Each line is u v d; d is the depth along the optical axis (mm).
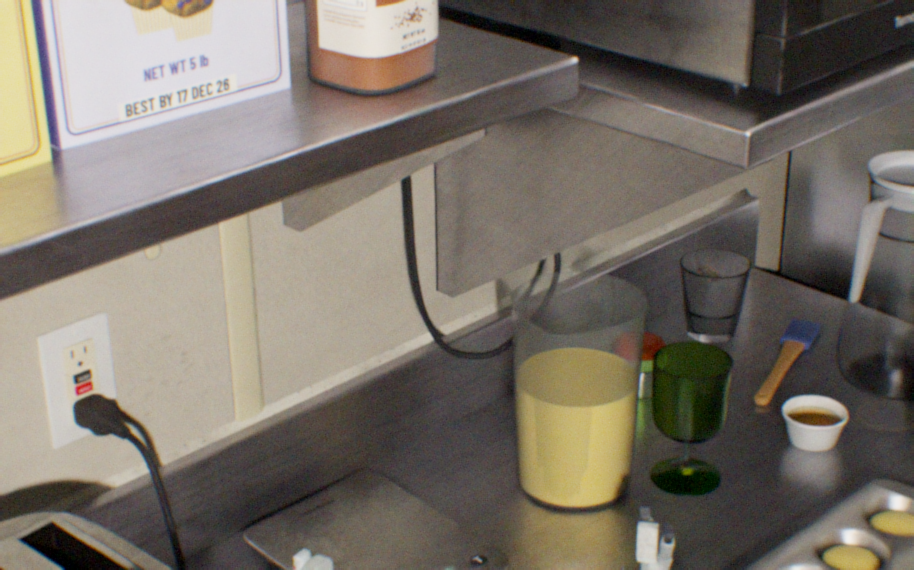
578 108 1371
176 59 1150
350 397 1636
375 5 1177
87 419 1396
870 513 1565
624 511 1608
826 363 1883
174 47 1145
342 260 1602
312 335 1606
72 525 1259
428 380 1716
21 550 1229
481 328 1756
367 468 1685
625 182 1469
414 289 1595
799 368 1872
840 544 1521
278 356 1581
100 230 1010
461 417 1778
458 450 1716
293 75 1256
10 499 1402
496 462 1693
